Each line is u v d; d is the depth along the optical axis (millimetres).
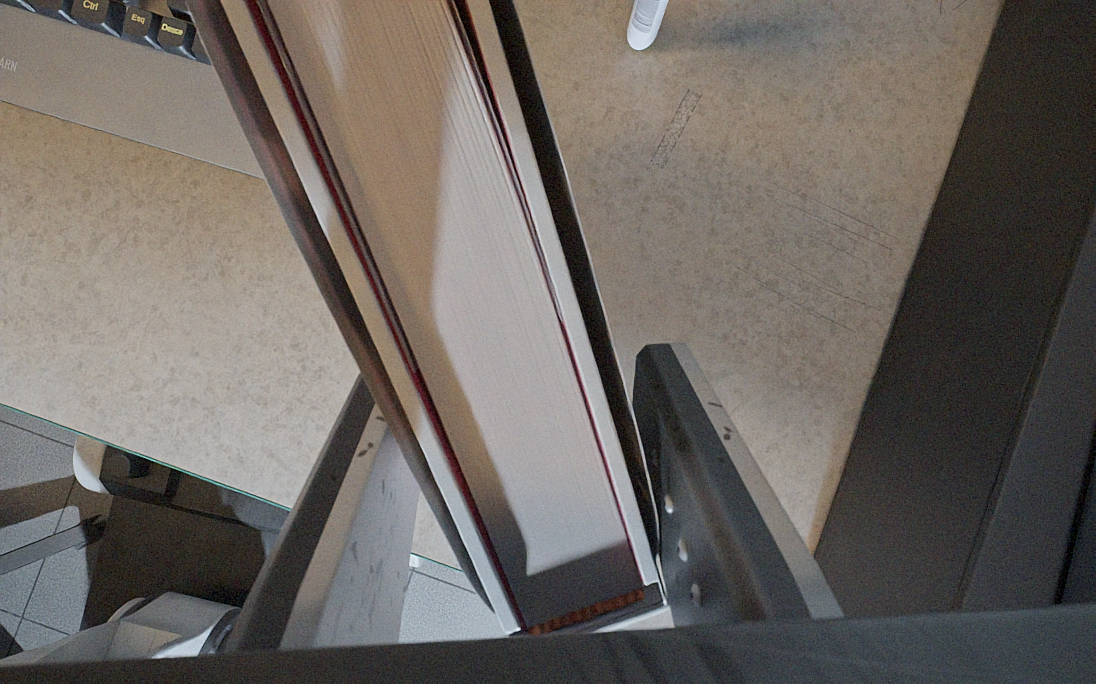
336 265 83
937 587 221
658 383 89
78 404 311
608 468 82
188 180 315
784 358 315
